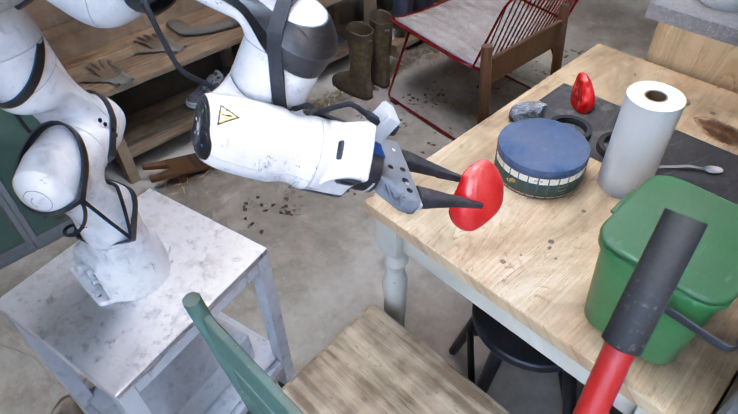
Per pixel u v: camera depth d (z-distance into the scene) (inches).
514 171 44.59
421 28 95.55
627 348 17.62
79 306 43.54
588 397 18.65
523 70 117.00
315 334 70.46
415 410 44.08
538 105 50.59
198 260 46.78
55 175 32.84
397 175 26.28
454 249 41.37
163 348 40.60
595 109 54.25
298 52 22.49
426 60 120.96
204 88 100.20
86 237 39.77
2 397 65.04
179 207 51.62
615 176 43.97
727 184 45.88
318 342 69.59
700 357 34.40
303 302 74.16
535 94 56.59
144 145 92.81
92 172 35.18
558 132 46.82
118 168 95.81
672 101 39.61
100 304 43.41
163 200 52.38
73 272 45.66
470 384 45.61
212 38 92.55
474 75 115.93
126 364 39.70
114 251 40.75
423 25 96.88
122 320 42.48
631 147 41.56
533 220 43.41
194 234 49.02
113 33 92.70
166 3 25.86
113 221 39.09
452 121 103.97
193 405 51.83
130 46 91.08
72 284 45.17
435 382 45.81
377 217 45.15
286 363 59.50
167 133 95.18
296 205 88.04
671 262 17.06
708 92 56.19
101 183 36.34
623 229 31.70
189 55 88.42
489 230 42.72
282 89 23.74
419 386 45.57
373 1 111.41
